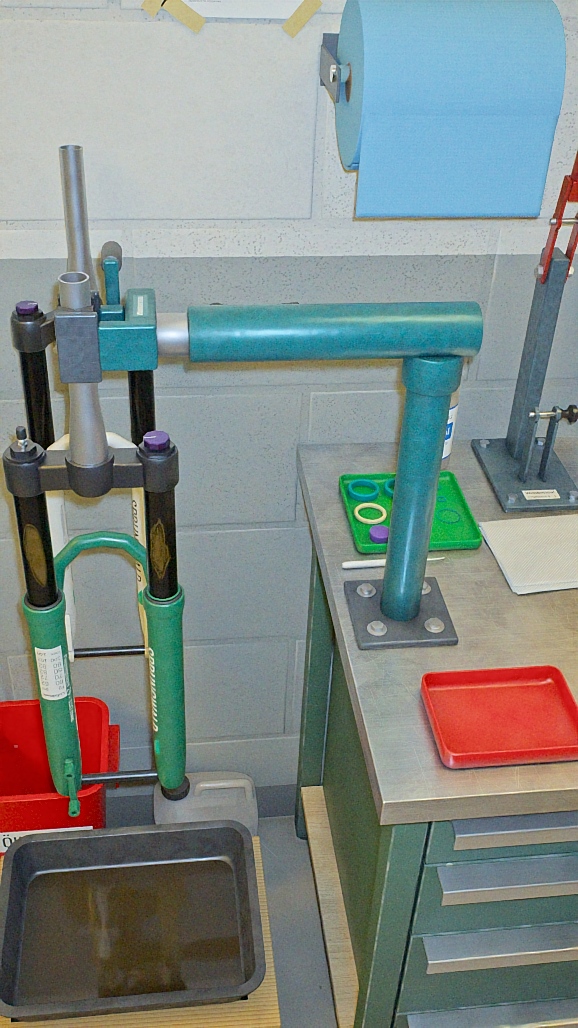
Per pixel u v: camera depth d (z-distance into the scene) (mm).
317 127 1286
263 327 972
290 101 1262
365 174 1118
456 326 995
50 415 1380
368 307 993
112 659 1773
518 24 1080
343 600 1260
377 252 1392
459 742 1075
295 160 1305
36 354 1321
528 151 1125
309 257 1384
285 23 1206
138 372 1351
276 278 1396
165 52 1212
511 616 1248
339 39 1187
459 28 1070
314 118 1277
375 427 1557
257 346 977
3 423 1477
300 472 1528
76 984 1462
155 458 1075
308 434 1552
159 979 1473
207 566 1677
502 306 1462
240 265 1379
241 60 1227
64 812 1649
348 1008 1587
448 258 1409
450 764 1041
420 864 1157
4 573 1635
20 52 1193
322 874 1780
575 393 1565
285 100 1260
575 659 1189
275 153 1297
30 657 1748
